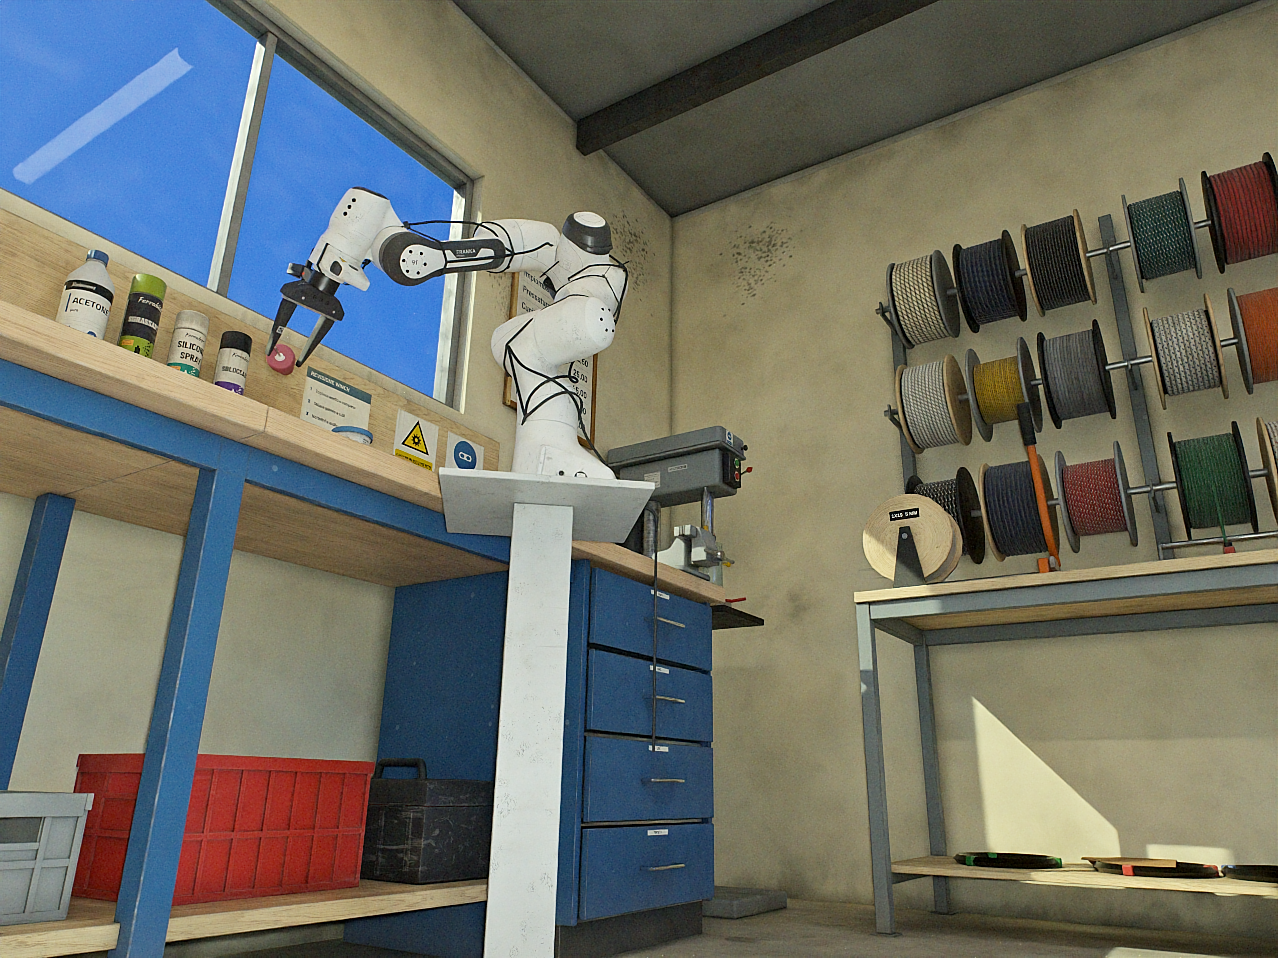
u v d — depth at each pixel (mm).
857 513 3315
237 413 1327
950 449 3190
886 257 3560
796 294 3747
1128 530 2548
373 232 1709
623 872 1968
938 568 2573
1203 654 2597
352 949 1972
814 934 2293
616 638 2096
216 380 1980
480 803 1834
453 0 3119
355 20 2678
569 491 1440
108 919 1199
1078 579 2273
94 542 1798
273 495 1660
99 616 1783
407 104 2812
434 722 2189
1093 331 2700
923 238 3494
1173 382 2624
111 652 1790
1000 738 2829
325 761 1610
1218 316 2833
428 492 1632
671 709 2247
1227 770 2487
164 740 1231
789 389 3632
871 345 3484
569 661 2017
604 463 1597
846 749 3087
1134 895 2522
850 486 3362
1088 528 2653
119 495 1676
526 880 1316
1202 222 2744
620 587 2146
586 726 1968
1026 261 2872
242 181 2308
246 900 1419
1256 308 2491
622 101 3551
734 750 3313
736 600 2995
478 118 3110
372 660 2334
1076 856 2626
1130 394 2864
